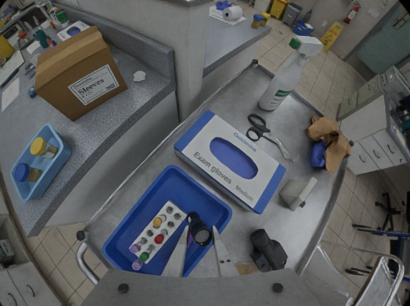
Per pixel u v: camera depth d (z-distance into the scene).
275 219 0.329
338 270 1.001
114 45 0.414
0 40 0.324
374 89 0.975
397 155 0.722
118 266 0.232
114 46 0.418
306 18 2.087
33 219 0.234
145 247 0.256
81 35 0.247
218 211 0.325
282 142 0.396
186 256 0.288
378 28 1.303
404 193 1.148
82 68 0.231
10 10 0.629
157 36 0.289
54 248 0.879
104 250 0.238
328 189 0.364
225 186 0.278
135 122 0.374
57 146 0.295
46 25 0.490
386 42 1.346
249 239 0.311
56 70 0.207
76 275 0.840
